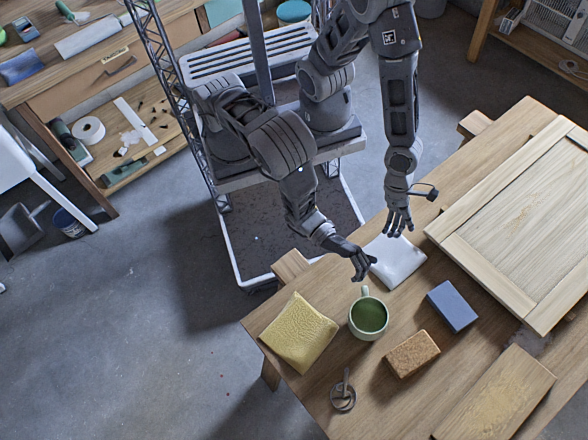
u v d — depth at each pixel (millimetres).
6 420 1759
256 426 1685
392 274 1134
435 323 1077
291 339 1081
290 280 1181
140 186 2293
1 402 1796
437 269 1146
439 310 1070
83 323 1943
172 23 1683
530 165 1242
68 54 1495
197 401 1746
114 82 1693
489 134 1350
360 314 1092
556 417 1620
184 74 1330
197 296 1967
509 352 1012
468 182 1270
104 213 2226
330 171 2008
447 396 993
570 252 1109
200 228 2140
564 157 1252
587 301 1075
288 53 1342
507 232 1150
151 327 1911
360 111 2435
